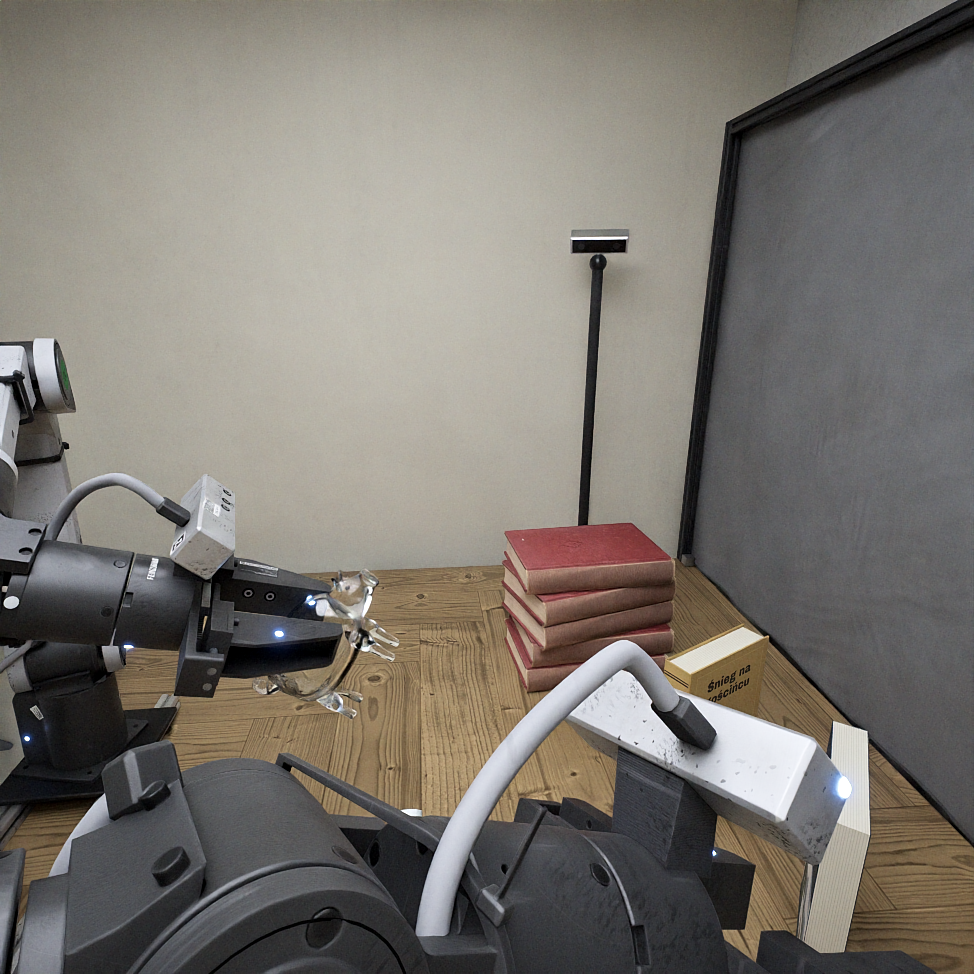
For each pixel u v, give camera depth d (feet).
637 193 3.493
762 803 0.540
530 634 2.691
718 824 2.055
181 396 3.584
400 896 0.514
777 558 3.044
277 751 2.355
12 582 1.131
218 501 1.314
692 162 3.473
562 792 2.173
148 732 2.330
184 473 3.720
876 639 2.400
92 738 2.135
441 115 3.283
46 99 3.103
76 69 3.078
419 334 3.608
